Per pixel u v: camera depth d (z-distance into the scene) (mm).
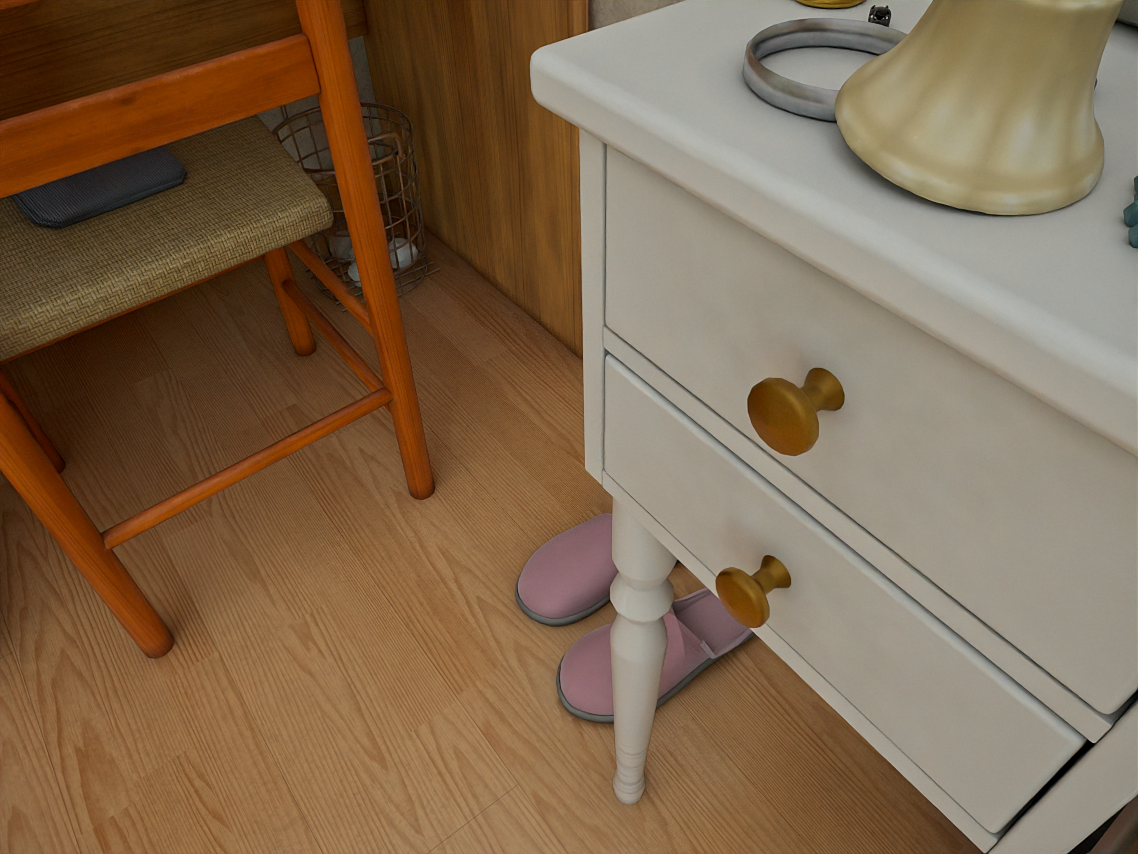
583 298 426
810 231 257
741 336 334
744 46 332
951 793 359
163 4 1221
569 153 1106
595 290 413
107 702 955
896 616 335
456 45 1215
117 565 881
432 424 1254
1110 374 202
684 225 331
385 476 1184
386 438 1235
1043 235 236
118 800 878
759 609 369
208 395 1309
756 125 286
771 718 925
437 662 981
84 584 1068
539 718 931
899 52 253
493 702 945
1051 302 215
